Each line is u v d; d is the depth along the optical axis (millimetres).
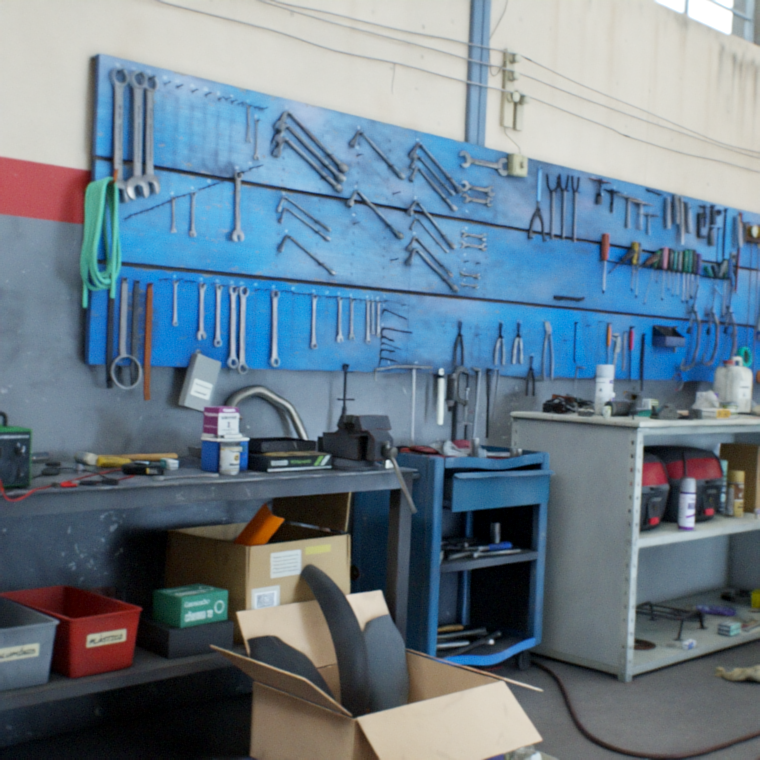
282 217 3802
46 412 3308
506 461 4109
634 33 5299
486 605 4494
